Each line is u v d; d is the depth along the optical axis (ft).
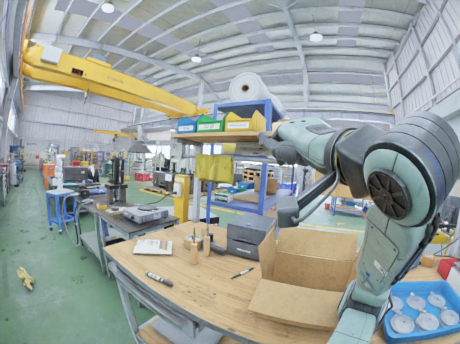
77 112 36.892
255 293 1.310
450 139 0.200
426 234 0.302
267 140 0.993
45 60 10.146
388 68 22.589
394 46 17.519
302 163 0.762
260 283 1.396
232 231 2.781
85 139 40.989
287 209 0.436
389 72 22.419
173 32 21.325
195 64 35.061
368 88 31.524
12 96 8.329
